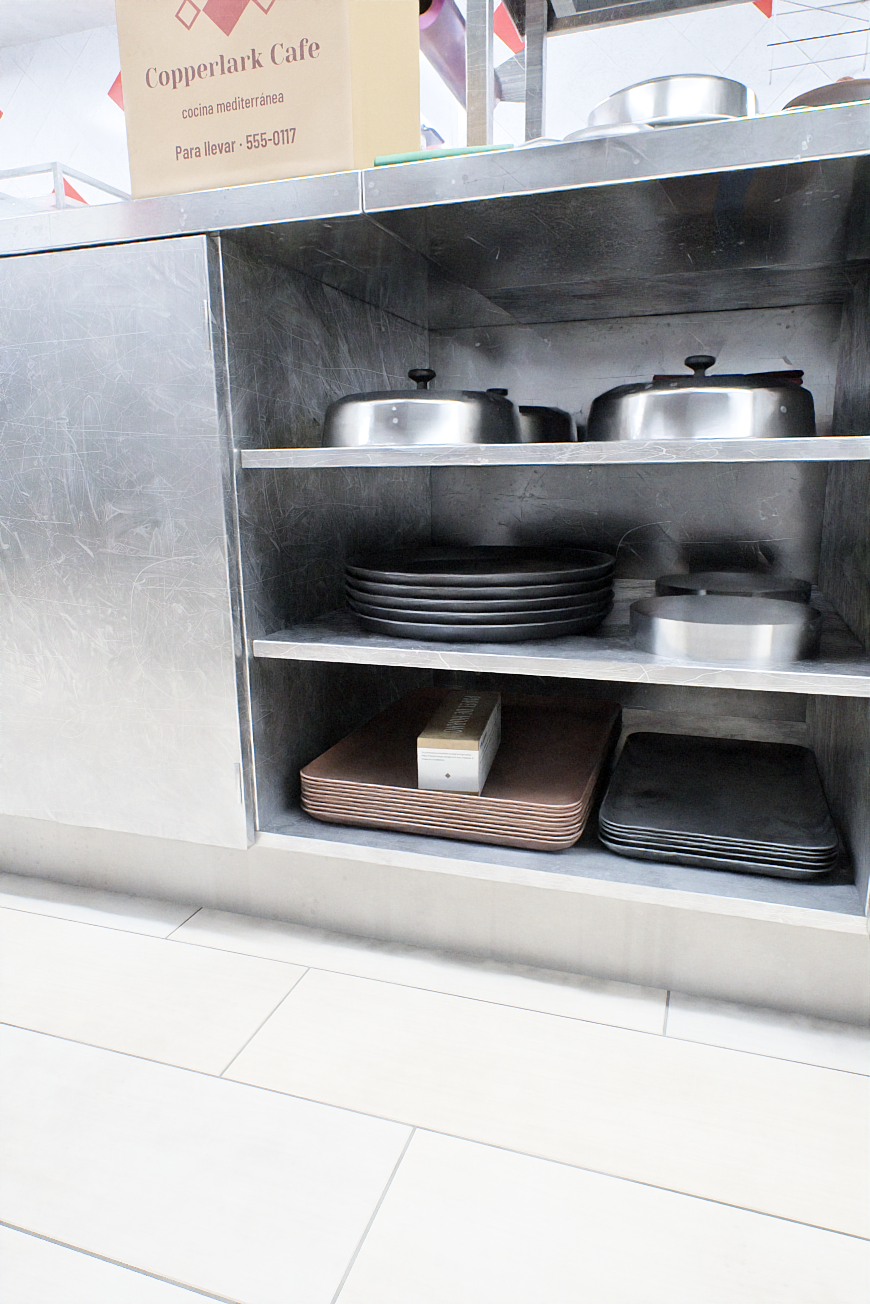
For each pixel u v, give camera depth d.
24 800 1.121
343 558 1.222
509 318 1.397
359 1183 0.715
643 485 1.445
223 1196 0.704
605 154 0.732
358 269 1.040
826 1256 0.644
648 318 1.385
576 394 1.448
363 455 0.898
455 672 1.632
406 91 0.936
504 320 1.415
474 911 1.031
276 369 1.010
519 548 1.257
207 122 0.860
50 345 0.954
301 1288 0.624
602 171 0.736
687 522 1.435
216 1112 0.796
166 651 0.994
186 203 0.866
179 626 0.981
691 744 1.235
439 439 0.903
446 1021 0.923
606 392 0.899
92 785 1.077
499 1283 0.626
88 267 0.917
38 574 1.031
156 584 0.978
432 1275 0.633
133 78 0.875
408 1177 0.720
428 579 0.946
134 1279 0.632
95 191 3.765
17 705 1.088
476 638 0.958
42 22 3.550
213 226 0.862
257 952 1.059
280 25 0.816
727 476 1.399
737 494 1.400
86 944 1.082
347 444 0.932
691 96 1.058
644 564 1.473
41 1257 0.651
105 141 3.698
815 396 1.332
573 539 1.503
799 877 0.888
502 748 1.187
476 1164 0.733
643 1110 0.792
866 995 0.899
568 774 1.084
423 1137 0.763
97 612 1.015
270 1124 0.781
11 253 0.948
